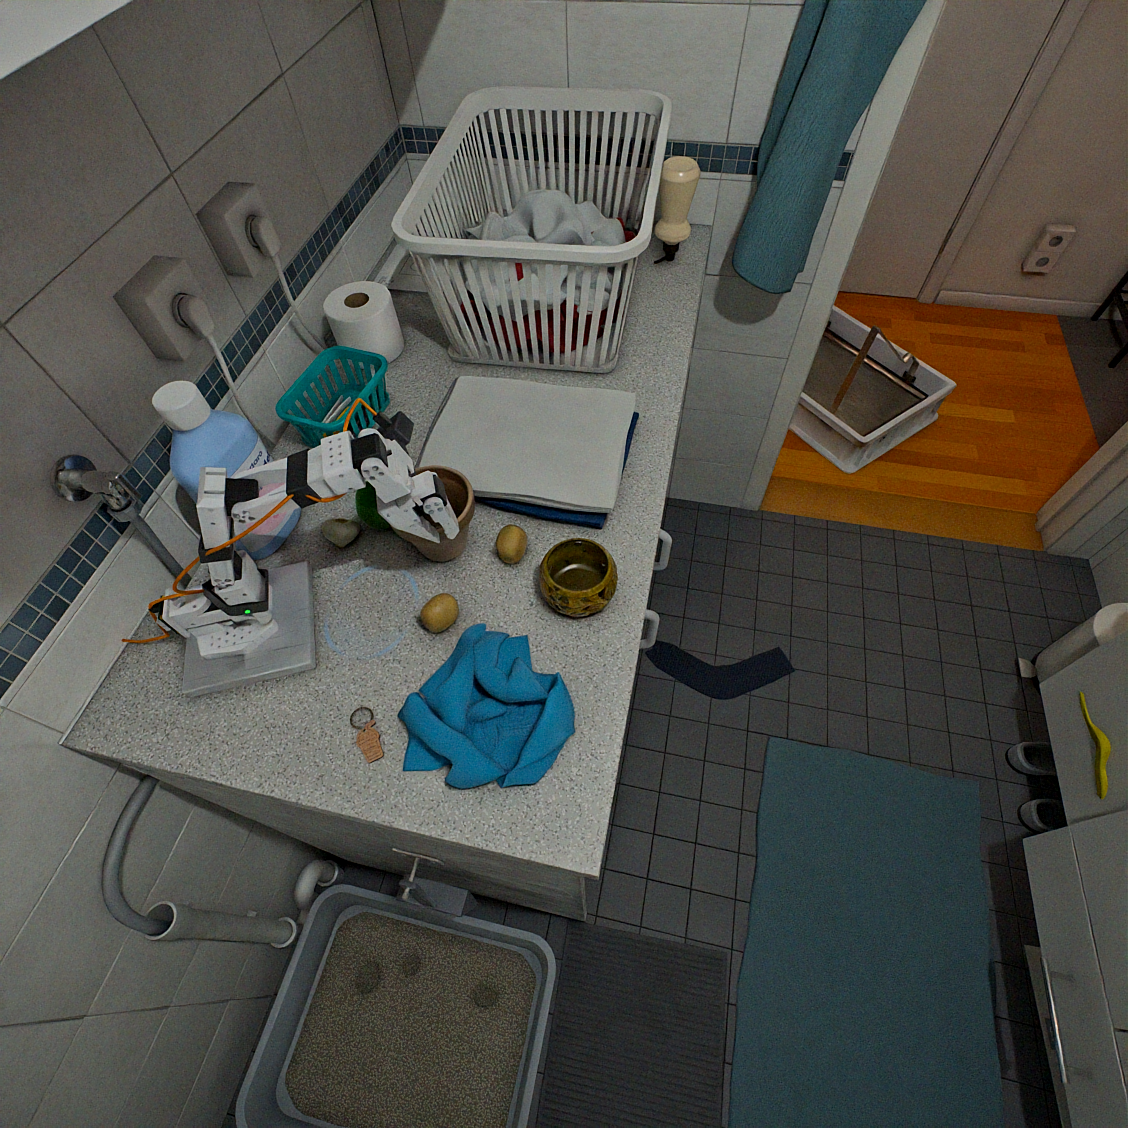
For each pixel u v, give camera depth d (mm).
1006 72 1917
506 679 707
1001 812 1483
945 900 1383
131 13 679
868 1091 1213
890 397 2173
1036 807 1433
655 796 1535
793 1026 1272
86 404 700
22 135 594
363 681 764
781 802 1507
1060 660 1556
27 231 611
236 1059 1241
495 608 812
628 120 1130
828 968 1323
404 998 1279
